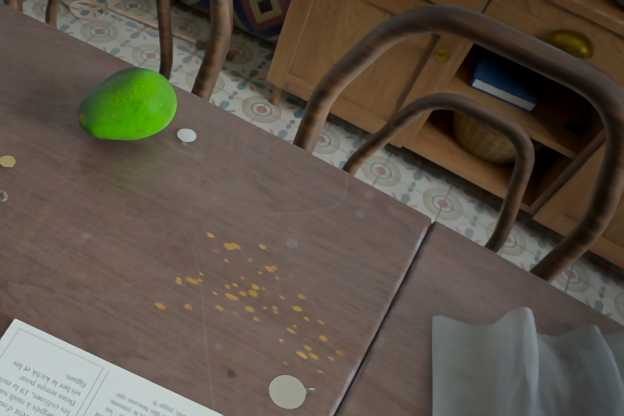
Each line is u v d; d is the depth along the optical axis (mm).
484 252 572
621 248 1450
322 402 477
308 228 565
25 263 517
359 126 1644
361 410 477
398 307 530
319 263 546
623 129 554
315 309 520
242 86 1828
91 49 668
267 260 542
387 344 510
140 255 532
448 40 1337
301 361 494
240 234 553
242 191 580
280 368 489
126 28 1923
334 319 517
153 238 542
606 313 1528
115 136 567
